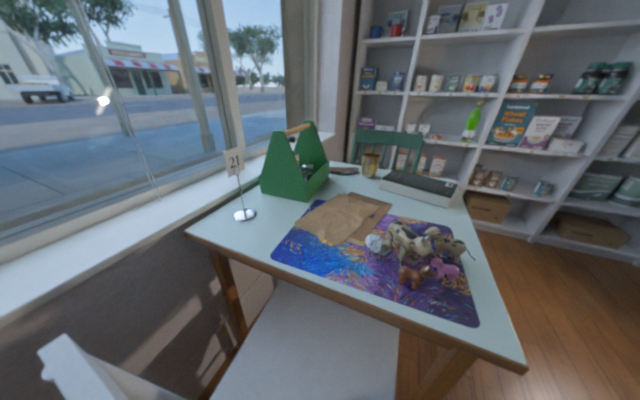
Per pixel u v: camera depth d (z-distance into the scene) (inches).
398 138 44.80
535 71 56.08
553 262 57.45
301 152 34.72
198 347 29.82
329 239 20.76
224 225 22.86
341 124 69.05
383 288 15.87
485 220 69.00
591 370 35.44
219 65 30.91
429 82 66.69
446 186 28.77
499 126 56.33
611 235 56.75
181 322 26.18
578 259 58.56
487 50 58.09
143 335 21.97
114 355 19.76
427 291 15.68
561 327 41.79
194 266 26.15
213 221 23.51
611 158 49.44
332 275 16.92
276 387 19.33
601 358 37.04
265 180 28.27
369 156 35.39
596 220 61.94
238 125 35.97
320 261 18.26
